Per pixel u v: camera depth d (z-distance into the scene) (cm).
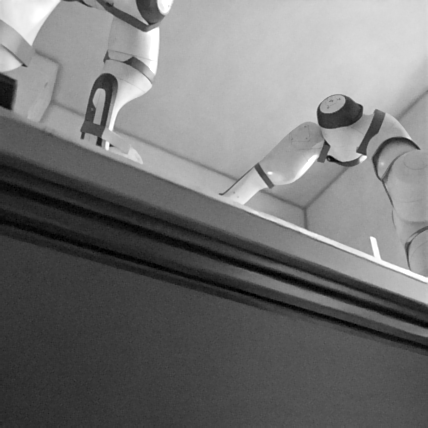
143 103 272.0
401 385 60.5
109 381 58.1
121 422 76.8
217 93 266.5
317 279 35.2
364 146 98.0
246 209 35.6
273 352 50.0
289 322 43.4
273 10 225.7
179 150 304.2
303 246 35.1
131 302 39.6
